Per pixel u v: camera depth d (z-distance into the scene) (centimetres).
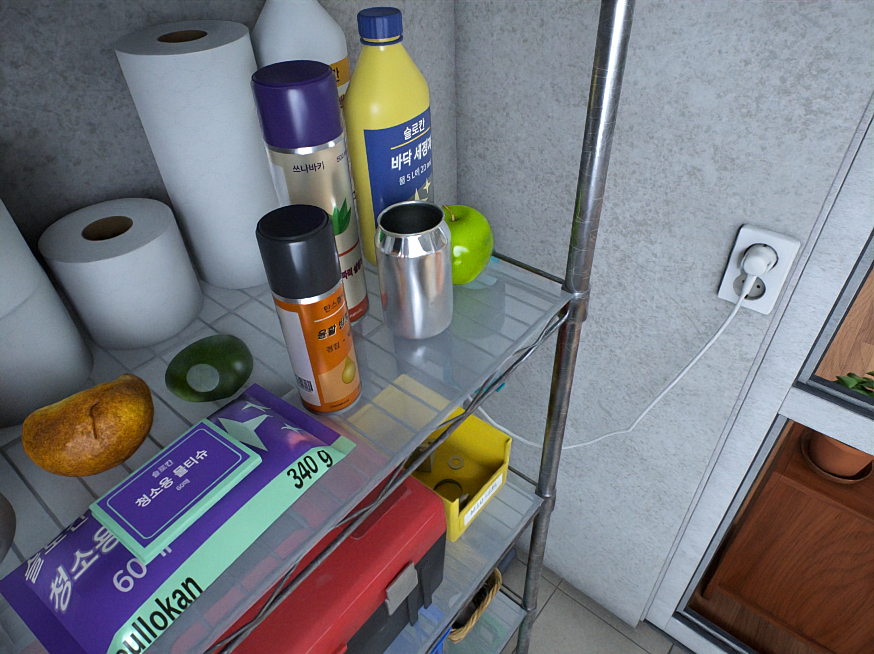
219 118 49.7
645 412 99.4
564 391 67.8
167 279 52.2
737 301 79.4
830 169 66.8
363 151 53.2
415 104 52.9
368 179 54.9
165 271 51.8
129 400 42.4
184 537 34.0
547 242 99.8
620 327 99.2
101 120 56.2
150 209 53.8
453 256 54.9
